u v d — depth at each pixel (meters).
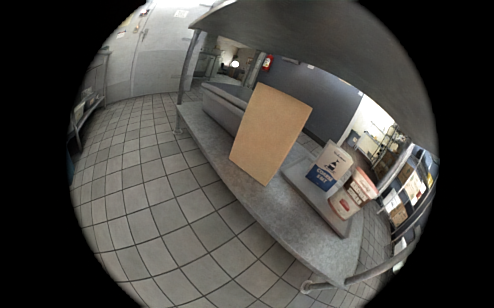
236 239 0.463
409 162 0.641
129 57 0.583
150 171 0.533
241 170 0.464
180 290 0.174
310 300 0.212
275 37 0.416
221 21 0.311
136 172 0.476
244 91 0.899
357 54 0.180
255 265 0.381
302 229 0.337
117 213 0.255
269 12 0.185
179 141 0.816
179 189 0.547
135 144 0.602
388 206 0.806
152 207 0.403
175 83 1.547
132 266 0.128
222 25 0.365
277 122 0.341
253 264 0.383
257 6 0.157
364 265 0.341
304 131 2.038
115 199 0.291
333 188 0.580
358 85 0.425
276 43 0.508
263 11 0.185
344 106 1.423
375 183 1.913
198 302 0.156
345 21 0.073
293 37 0.339
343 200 0.402
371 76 0.231
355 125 3.613
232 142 0.587
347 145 3.425
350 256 0.250
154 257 0.237
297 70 1.762
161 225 0.367
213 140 0.548
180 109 0.684
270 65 2.083
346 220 0.410
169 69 1.286
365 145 3.453
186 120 0.603
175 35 0.880
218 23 0.337
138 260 0.175
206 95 0.673
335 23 0.107
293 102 0.300
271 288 0.291
